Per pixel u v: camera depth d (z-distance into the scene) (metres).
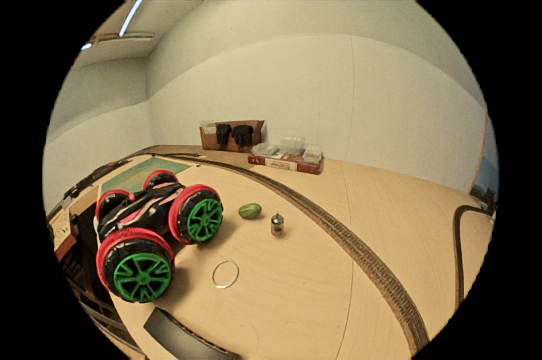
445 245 0.090
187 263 0.155
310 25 0.304
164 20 0.291
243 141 0.605
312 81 0.433
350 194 0.316
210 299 0.113
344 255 0.169
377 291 0.100
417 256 0.116
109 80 0.394
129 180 0.398
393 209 0.242
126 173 0.475
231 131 0.581
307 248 0.190
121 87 0.588
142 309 0.060
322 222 0.233
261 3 0.275
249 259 0.175
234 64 0.502
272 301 0.118
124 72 0.523
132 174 0.458
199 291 0.120
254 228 0.232
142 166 0.553
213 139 0.673
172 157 0.633
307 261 0.169
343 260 0.161
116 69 0.402
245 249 0.191
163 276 0.102
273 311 0.106
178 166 0.511
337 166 0.483
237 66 0.503
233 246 0.195
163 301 0.088
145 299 0.064
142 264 0.081
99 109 0.431
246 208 0.237
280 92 0.505
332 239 0.200
